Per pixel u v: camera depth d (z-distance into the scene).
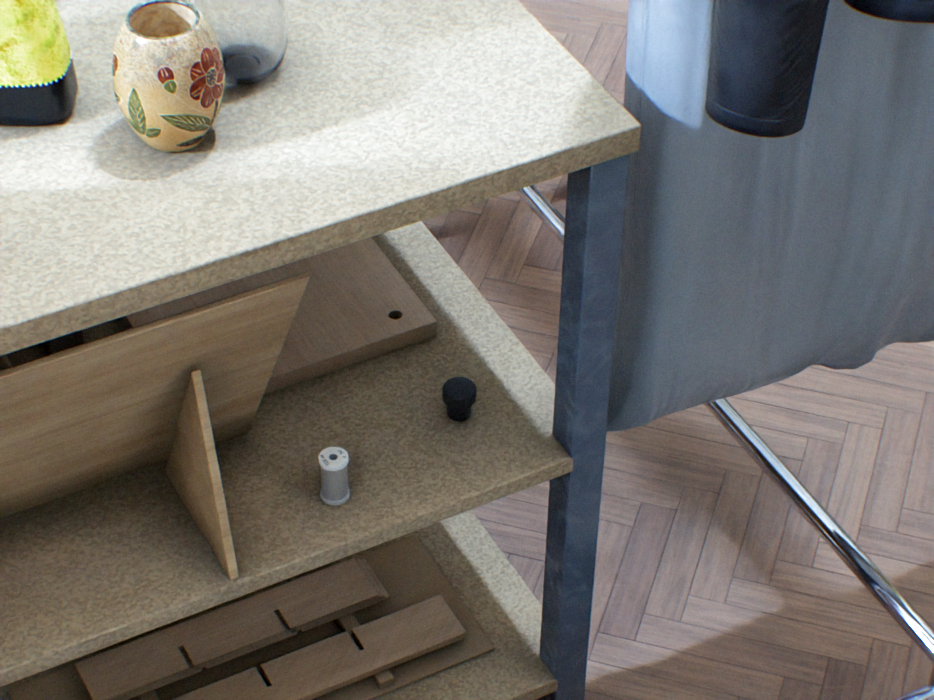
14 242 1.480
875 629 2.219
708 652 2.194
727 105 1.479
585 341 1.724
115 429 1.668
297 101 1.604
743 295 1.836
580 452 1.815
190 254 1.472
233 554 1.699
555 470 1.814
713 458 2.400
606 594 2.251
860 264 1.865
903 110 1.735
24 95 1.552
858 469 2.389
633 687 2.160
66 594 1.698
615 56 2.976
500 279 2.623
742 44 1.436
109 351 1.499
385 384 1.879
